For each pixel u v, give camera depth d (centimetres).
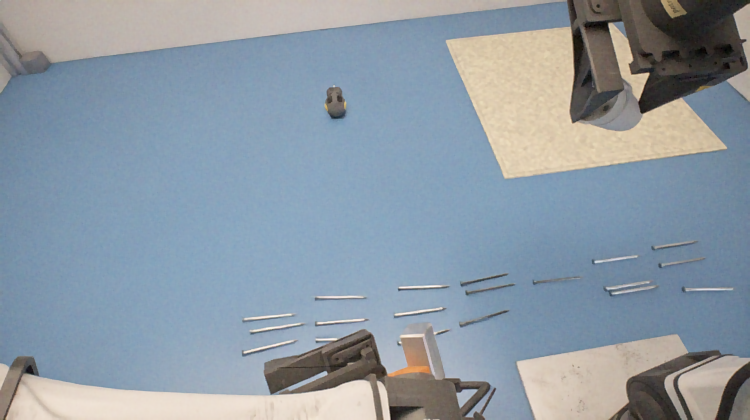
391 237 66.2
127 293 62.1
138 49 102.8
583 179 71.7
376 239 66.1
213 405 17.2
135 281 63.3
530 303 58.4
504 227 66.4
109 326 59.0
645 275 60.2
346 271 62.8
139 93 92.7
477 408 50.4
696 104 82.3
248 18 100.9
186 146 81.3
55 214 72.2
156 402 16.2
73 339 58.0
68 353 56.8
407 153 77.4
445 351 54.8
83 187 75.9
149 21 98.0
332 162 76.9
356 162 76.6
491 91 86.8
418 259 63.5
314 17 103.1
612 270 60.9
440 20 105.9
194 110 88.1
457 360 54.1
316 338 55.8
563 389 50.5
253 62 98.1
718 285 58.7
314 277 62.4
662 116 80.0
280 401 18.8
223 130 83.7
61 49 100.0
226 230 68.5
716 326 55.1
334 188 73.0
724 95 83.6
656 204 67.8
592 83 33.4
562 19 103.8
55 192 75.4
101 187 75.7
